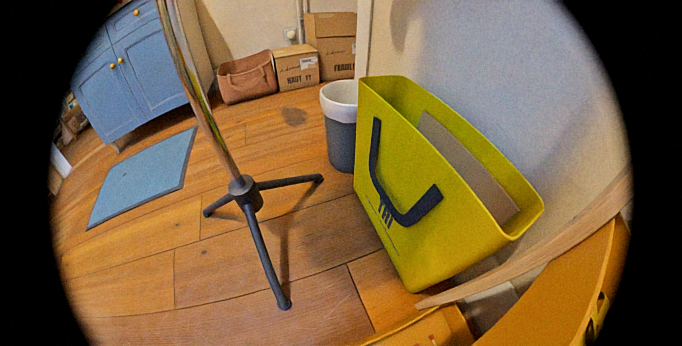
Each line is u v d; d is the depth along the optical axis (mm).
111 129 680
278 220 578
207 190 644
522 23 138
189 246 509
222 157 321
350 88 590
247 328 390
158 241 507
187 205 601
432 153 241
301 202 618
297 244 534
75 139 1220
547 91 156
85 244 435
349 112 477
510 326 65
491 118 270
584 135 122
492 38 198
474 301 392
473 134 281
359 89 377
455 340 291
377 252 522
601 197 55
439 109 336
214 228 553
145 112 764
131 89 620
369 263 503
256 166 714
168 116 1050
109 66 442
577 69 98
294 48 1044
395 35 409
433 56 335
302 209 605
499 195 255
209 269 473
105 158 825
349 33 982
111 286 370
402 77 397
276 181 495
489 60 225
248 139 818
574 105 124
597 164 112
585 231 65
